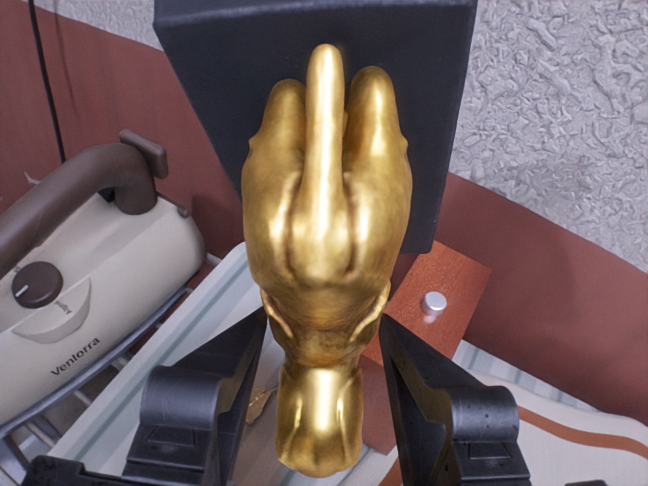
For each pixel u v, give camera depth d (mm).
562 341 358
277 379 330
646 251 273
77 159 280
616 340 328
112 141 500
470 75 266
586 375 367
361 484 287
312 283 98
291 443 163
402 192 105
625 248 280
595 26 211
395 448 306
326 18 109
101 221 340
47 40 445
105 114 474
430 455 148
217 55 121
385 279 107
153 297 348
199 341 340
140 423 112
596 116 241
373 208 99
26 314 280
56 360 293
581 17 212
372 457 300
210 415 113
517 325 373
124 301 325
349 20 110
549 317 350
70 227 332
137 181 326
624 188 257
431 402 131
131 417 295
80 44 422
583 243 295
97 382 1143
